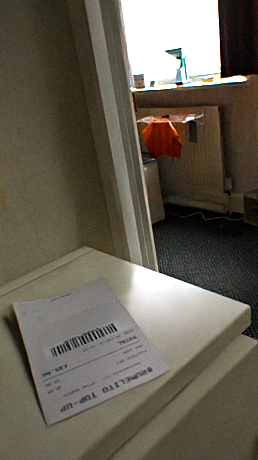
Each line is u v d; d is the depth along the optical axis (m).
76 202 0.430
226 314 0.293
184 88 2.671
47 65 0.376
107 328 0.293
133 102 0.458
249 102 2.422
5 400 0.246
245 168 2.624
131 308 0.319
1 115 0.355
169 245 2.458
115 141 0.425
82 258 0.419
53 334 0.298
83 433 0.215
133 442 0.229
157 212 2.784
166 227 2.730
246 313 0.296
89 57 0.385
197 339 0.272
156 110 2.875
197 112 2.620
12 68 0.354
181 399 0.253
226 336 0.282
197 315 0.297
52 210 0.411
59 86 0.389
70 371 0.259
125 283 0.357
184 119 2.518
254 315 1.694
